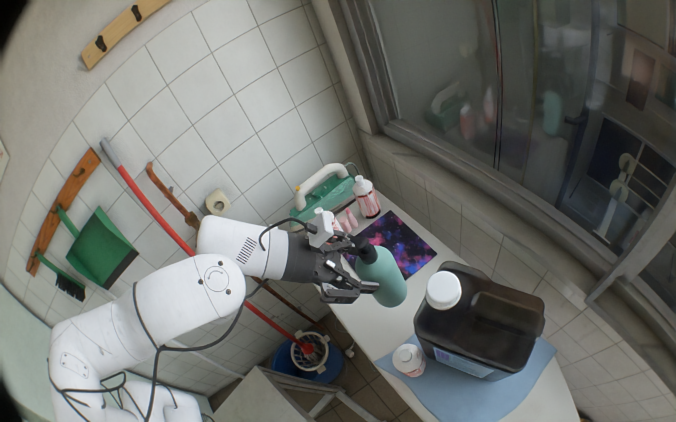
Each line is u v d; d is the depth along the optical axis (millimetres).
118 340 178
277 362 1228
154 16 373
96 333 159
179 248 785
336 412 1184
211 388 1302
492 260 746
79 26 207
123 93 432
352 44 686
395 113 934
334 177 893
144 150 559
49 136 287
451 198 745
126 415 211
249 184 851
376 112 859
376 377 1271
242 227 349
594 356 475
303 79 764
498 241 662
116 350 172
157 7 354
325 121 900
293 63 713
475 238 761
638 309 318
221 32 528
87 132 395
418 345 560
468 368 405
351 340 1441
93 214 490
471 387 464
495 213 609
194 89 575
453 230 855
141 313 192
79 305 532
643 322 305
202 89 590
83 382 106
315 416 1088
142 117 509
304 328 1523
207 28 496
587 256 430
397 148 850
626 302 352
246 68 637
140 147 545
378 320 625
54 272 414
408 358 421
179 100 562
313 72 769
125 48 367
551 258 494
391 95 878
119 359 173
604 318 367
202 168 715
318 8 618
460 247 885
